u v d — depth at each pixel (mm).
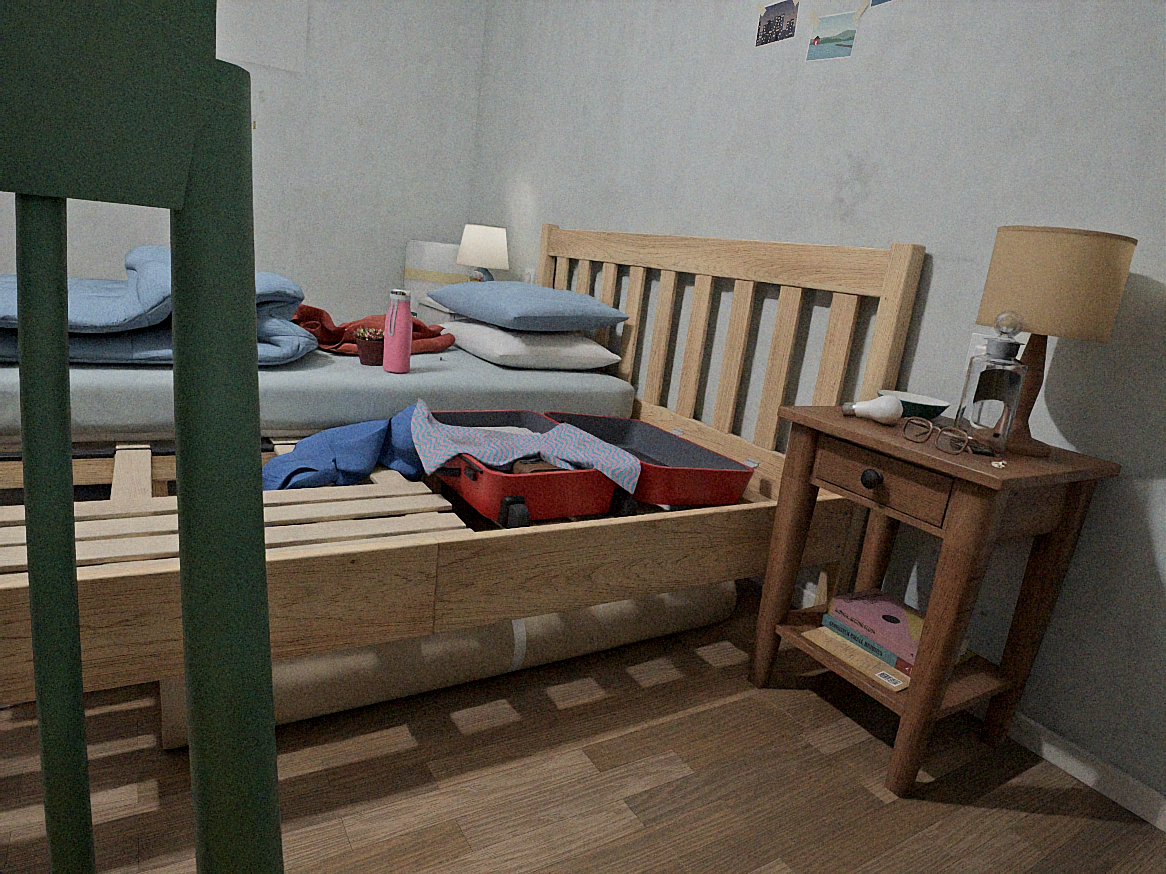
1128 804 1186
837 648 1324
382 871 912
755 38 1894
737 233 1983
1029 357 1165
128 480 1368
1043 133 1287
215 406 242
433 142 3414
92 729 1088
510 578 1167
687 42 2131
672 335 2244
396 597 1068
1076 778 1261
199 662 254
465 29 3340
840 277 1625
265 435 1743
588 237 2540
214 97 228
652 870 967
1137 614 1185
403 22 3193
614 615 1438
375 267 3440
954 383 1458
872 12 1584
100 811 939
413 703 1262
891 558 1599
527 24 3005
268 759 273
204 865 267
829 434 1278
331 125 3162
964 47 1406
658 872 965
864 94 1613
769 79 1858
